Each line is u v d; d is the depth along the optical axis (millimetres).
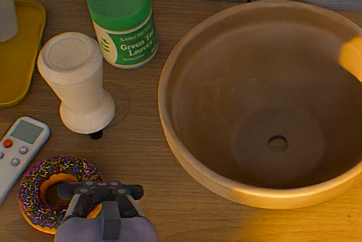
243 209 1018
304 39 1062
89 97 955
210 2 1198
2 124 1069
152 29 1101
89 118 992
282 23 1056
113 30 1055
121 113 1087
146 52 1115
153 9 1186
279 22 1055
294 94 1090
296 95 1089
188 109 1008
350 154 1009
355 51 1036
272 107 1091
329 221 1015
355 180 920
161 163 1049
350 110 1048
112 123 1078
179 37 1160
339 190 914
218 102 1056
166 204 1017
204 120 1032
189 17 1181
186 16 1181
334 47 1051
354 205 1028
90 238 703
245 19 1041
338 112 1062
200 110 1029
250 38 1057
